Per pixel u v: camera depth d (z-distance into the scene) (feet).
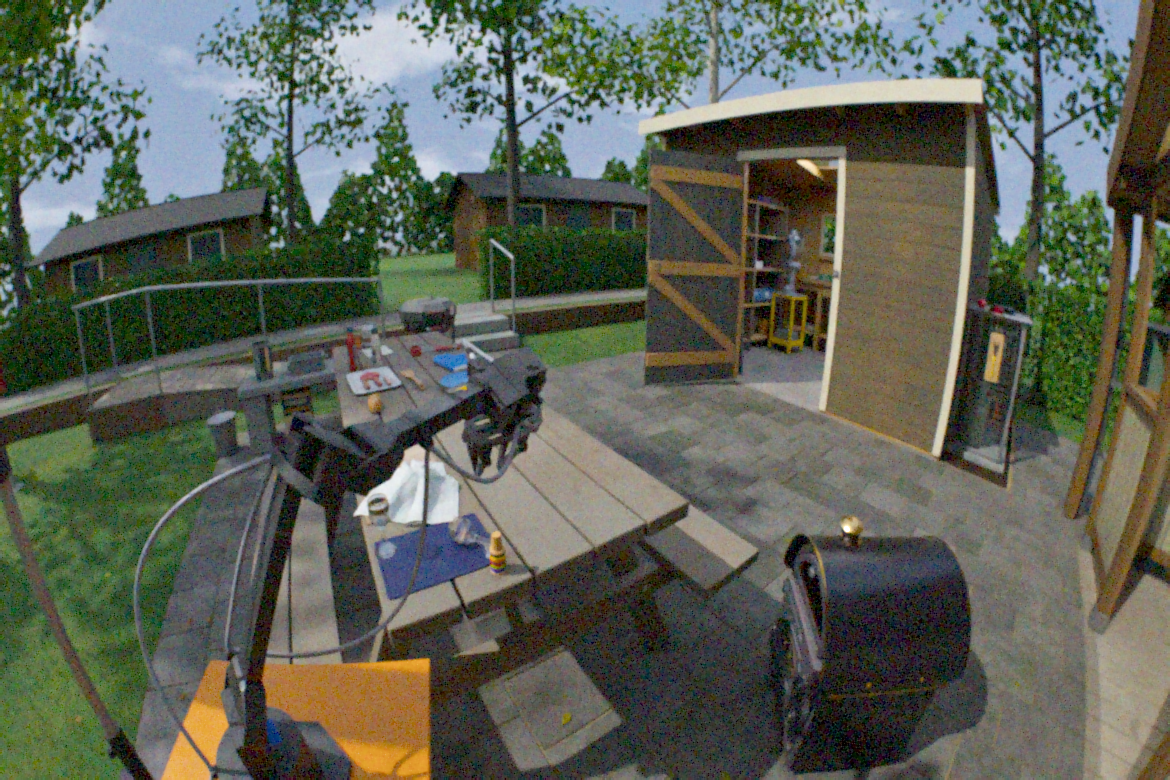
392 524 3.037
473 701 4.377
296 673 1.834
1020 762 2.413
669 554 4.413
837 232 10.911
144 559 0.994
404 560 2.672
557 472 3.823
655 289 13.786
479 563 2.698
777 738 3.768
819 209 19.589
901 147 8.745
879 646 2.817
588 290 29.641
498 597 2.506
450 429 4.631
